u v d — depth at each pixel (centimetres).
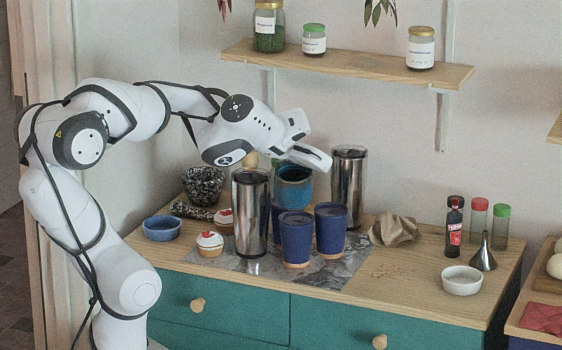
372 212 322.5
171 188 333.5
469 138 305.5
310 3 307.5
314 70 294.3
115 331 243.2
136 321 243.2
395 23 301.5
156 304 299.4
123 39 295.5
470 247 303.2
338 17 306.2
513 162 303.7
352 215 307.9
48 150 222.2
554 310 267.0
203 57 323.7
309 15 308.8
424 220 318.0
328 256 293.2
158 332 302.3
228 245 300.2
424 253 299.3
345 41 307.9
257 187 285.4
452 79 285.7
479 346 272.0
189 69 326.4
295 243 285.1
